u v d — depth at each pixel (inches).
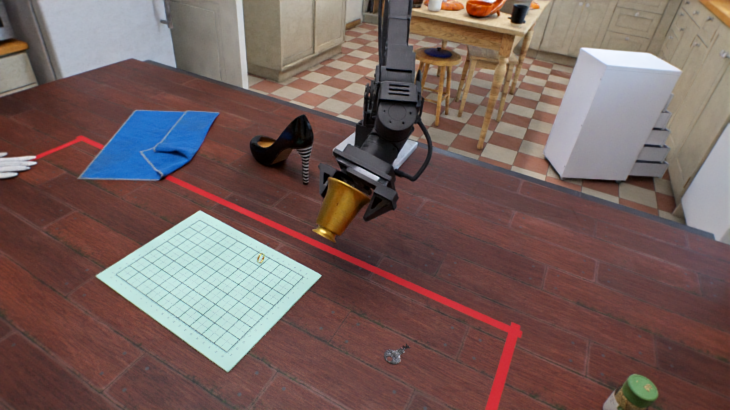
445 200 37.15
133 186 35.36
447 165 42.10
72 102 47.30
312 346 24.27
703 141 83.95
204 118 46.22
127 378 21.81
